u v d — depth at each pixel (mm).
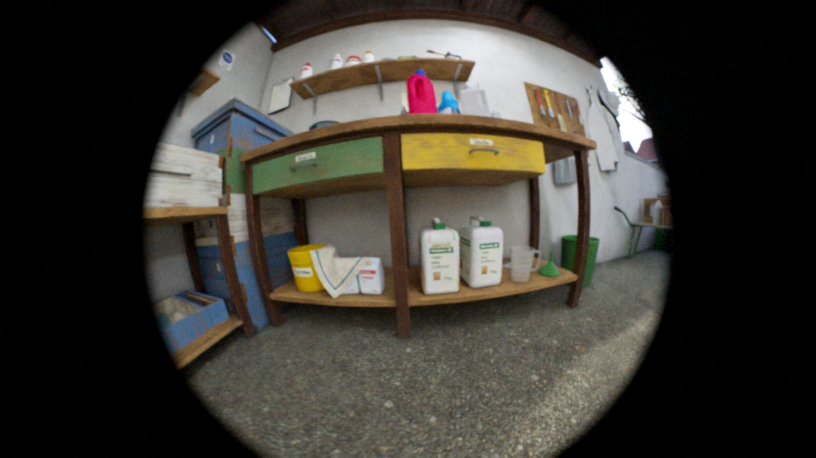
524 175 612
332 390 382
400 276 608
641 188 931
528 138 526
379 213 1047
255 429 186
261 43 662
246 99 770
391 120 506
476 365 465
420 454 205
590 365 298
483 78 894
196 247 543
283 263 892
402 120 505
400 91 930
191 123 419
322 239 1076
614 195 970
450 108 608
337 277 678
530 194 986
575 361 343
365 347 596
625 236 1020
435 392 383
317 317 796
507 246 1060
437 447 219
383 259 1086
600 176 956
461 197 1024
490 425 250
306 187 650
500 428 234
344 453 197
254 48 625
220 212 470
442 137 539
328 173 562
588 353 346
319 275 673
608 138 786
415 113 548
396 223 583
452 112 607
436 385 409
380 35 844
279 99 907
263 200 740
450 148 544
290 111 948
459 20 786
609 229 1018
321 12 664
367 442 233
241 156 522
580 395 227
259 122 626
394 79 893
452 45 852
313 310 863
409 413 319
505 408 286
